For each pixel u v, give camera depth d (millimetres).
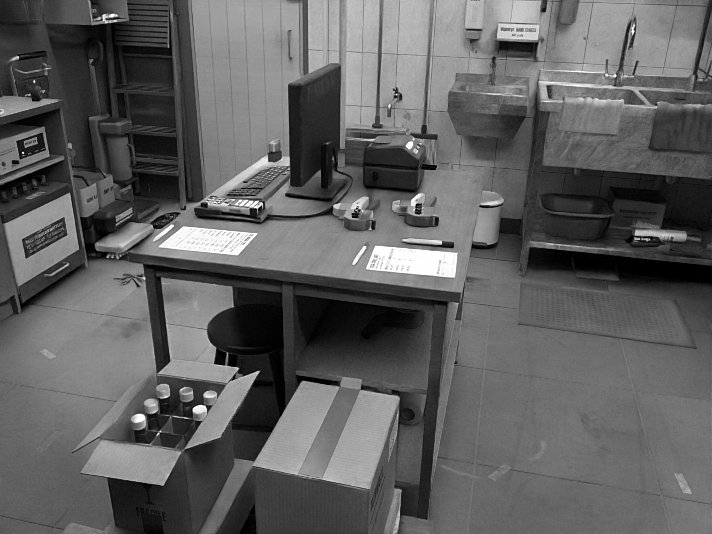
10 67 3144
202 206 1838
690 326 2937
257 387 2434
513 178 3782
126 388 2409
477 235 3672
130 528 1462
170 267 1615
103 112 4041
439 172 2305
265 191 2004
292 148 1815
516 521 1867
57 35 3557
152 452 1335
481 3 3358
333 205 1877
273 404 2342
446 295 1456
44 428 2192
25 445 2113
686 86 3370
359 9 3599
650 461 2112
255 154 4091
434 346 1530
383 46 3650
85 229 3411
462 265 1578
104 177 3512
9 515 1845
